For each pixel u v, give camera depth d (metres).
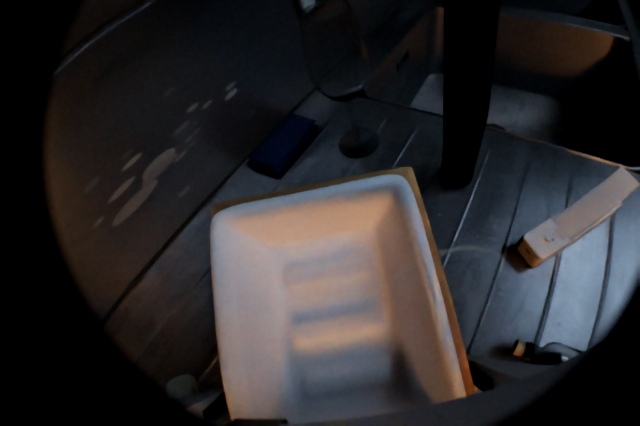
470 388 0.094
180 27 0.326
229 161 0.459
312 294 0.122
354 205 0.117
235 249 0.111
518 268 0.298
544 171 0.370
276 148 0.459
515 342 0.237
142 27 0.288
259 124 0.491
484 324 0.269
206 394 0.088
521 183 0.366
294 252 0.129
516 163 0.388
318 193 0.112
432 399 0.092
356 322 0.115
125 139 0.309
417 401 0.100
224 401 0.092
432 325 0.094
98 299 0.313
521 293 0.280
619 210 0.310
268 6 0.428
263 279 0.118
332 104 0.544
